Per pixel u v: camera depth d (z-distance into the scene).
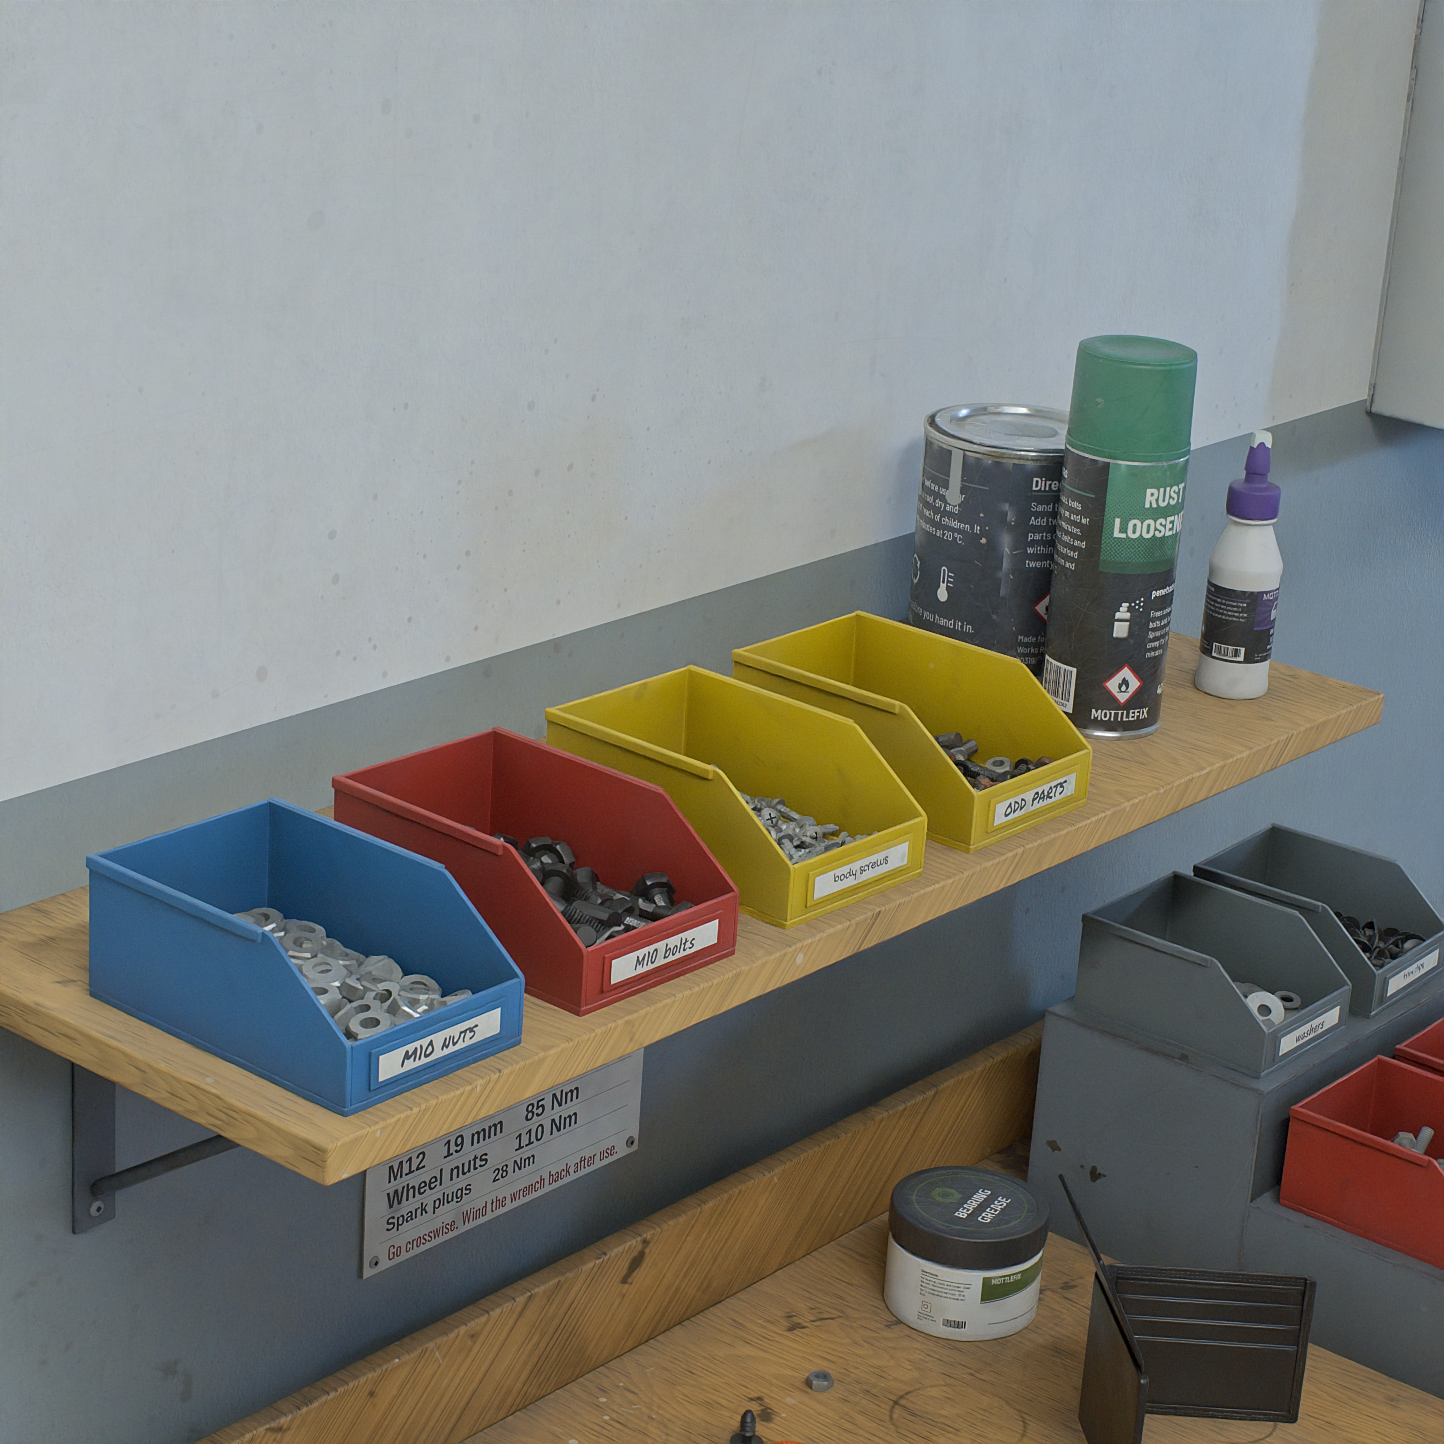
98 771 1.455
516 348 1.592
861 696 1.584
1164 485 1.688
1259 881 2.107
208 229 1.421
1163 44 1.959
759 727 1.580
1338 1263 1.870
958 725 1.675
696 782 1.482
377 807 1.421
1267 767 1.748
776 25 1.679
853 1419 1.786
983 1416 1.798
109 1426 1.571
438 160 1.518
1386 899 2.064
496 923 1.387
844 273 1.778
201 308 1.430
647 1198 1.863
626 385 1.662
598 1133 1.807
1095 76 1.913
